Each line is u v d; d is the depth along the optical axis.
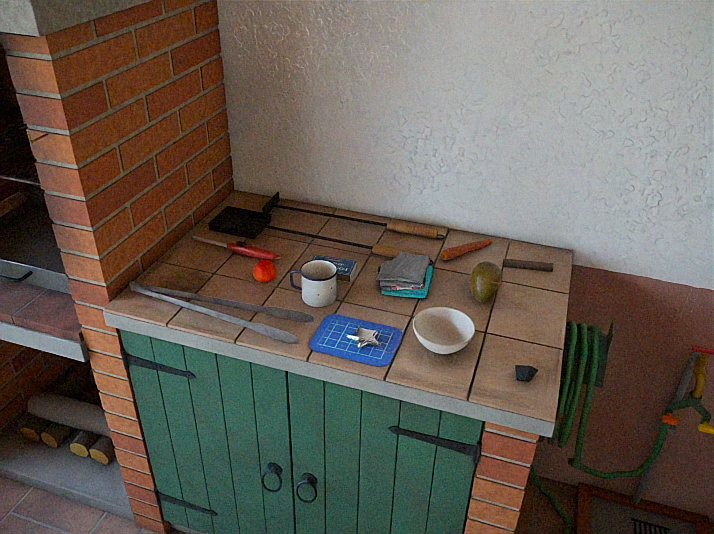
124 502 2.019
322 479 1.583
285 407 1.486
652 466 1.982
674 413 1.855
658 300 1.717
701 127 1.461
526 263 1.625
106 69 1.326
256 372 1.455
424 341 1.305
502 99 1.573
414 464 1.445
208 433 1.636
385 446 1.445
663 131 1.492
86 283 1.478
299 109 1.765
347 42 1.623
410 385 1.279
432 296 1.526
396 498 1.529
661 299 1.713
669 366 1.811
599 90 1.490
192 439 1.673
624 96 1.479
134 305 1.474
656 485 2.053
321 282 1.440
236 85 1.789
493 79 1.555
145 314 1.447
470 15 1.495
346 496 1.588
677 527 2.031
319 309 1.475
